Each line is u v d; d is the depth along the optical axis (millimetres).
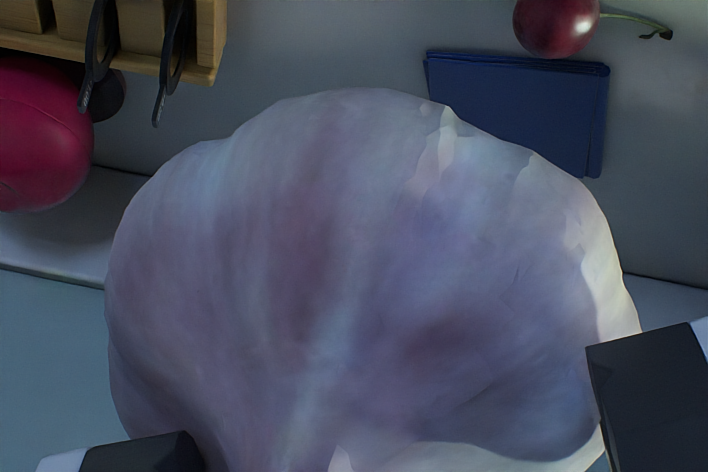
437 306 103
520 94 428
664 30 385
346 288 103
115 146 531
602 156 460
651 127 442
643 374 97
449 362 103
